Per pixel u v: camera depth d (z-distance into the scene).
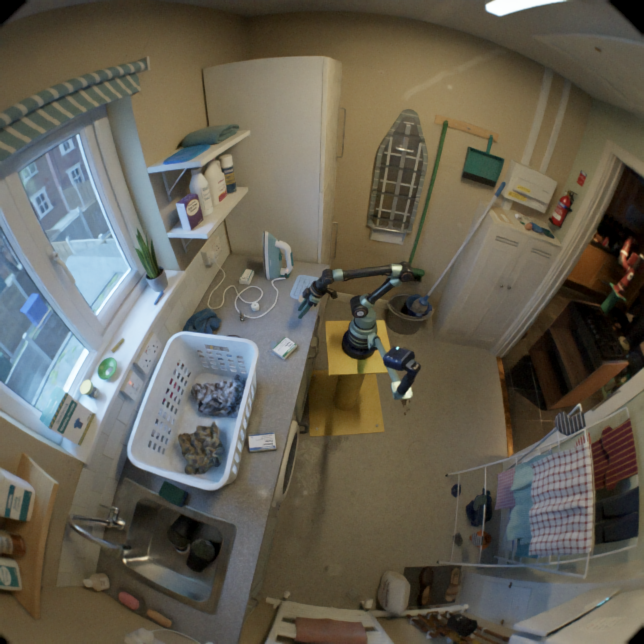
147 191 0.841
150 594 0.548
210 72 0.792
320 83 0.823
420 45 0.878
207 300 1.395
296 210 1.353
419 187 1.599
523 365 2.217
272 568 1.292
